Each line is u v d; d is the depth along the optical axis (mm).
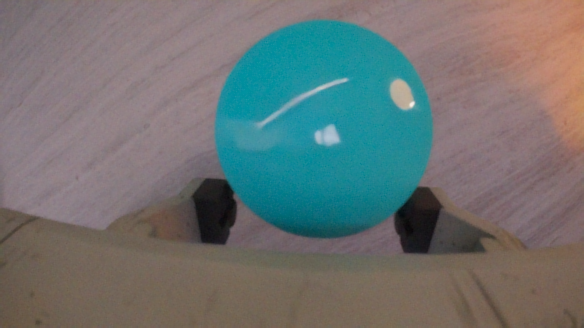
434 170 243
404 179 63
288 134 59
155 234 68
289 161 60
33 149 271
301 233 69
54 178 272
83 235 50
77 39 252
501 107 231
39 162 272
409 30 230
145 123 256
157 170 261
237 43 242
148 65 250
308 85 58
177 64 248
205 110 251
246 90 62
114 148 262
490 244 59
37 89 262
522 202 239
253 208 69
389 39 233
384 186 62
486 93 231
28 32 256
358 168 59
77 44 253
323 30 61
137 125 257
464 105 234
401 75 61
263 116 61
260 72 62
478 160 238
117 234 53
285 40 62
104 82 255
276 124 60
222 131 66
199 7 241
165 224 77
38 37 255
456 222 74
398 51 62
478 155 238
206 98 250
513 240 60
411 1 227
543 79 223
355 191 61
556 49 217
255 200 67
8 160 277
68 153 267
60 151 268
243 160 64
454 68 231
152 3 243
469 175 240
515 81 226
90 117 260
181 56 247
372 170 60
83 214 274
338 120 58
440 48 230
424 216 81
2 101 269
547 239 240
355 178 60
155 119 255
